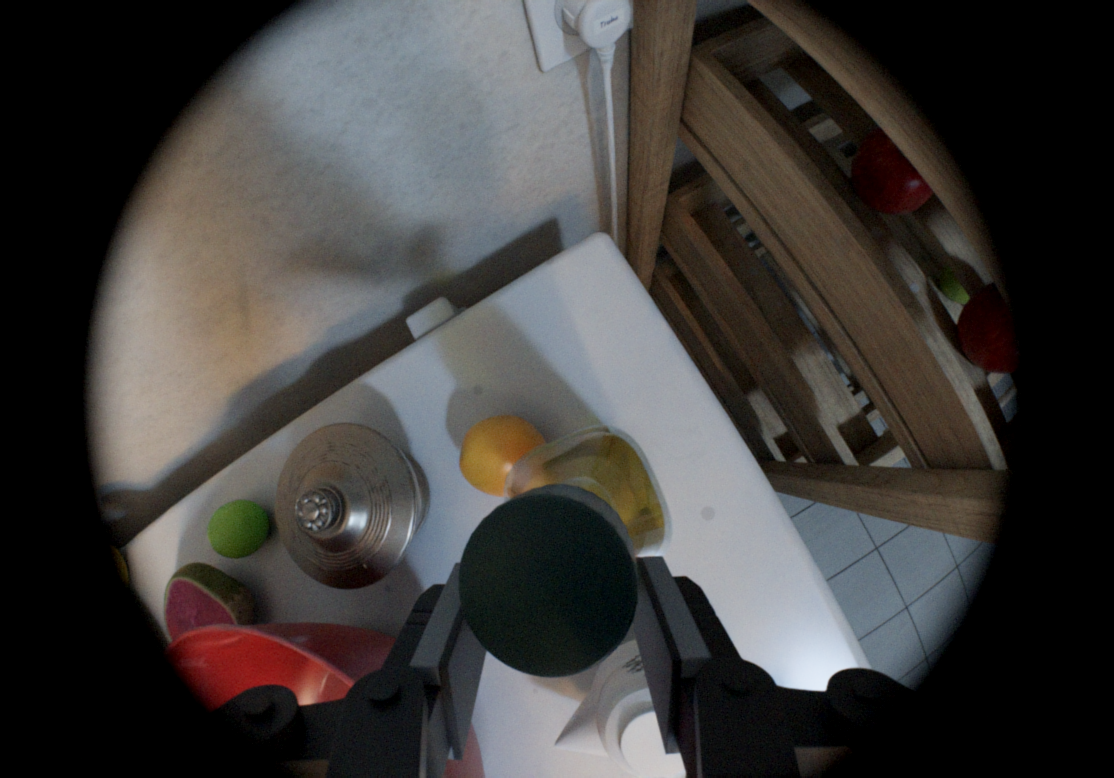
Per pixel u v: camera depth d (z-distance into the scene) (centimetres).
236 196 26.0
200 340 35.9
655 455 33.3
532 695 32.2
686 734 5.9
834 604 29.7
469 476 29.6
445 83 27.1
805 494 50.0
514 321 36.8
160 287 28.2
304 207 30.2
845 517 106.0
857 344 32.1
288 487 30.4
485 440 29.0
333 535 28.0
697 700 5.3
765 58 33.3
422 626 7.9
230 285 32.6
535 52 28.2
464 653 7.5
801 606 29.9
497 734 32.1
